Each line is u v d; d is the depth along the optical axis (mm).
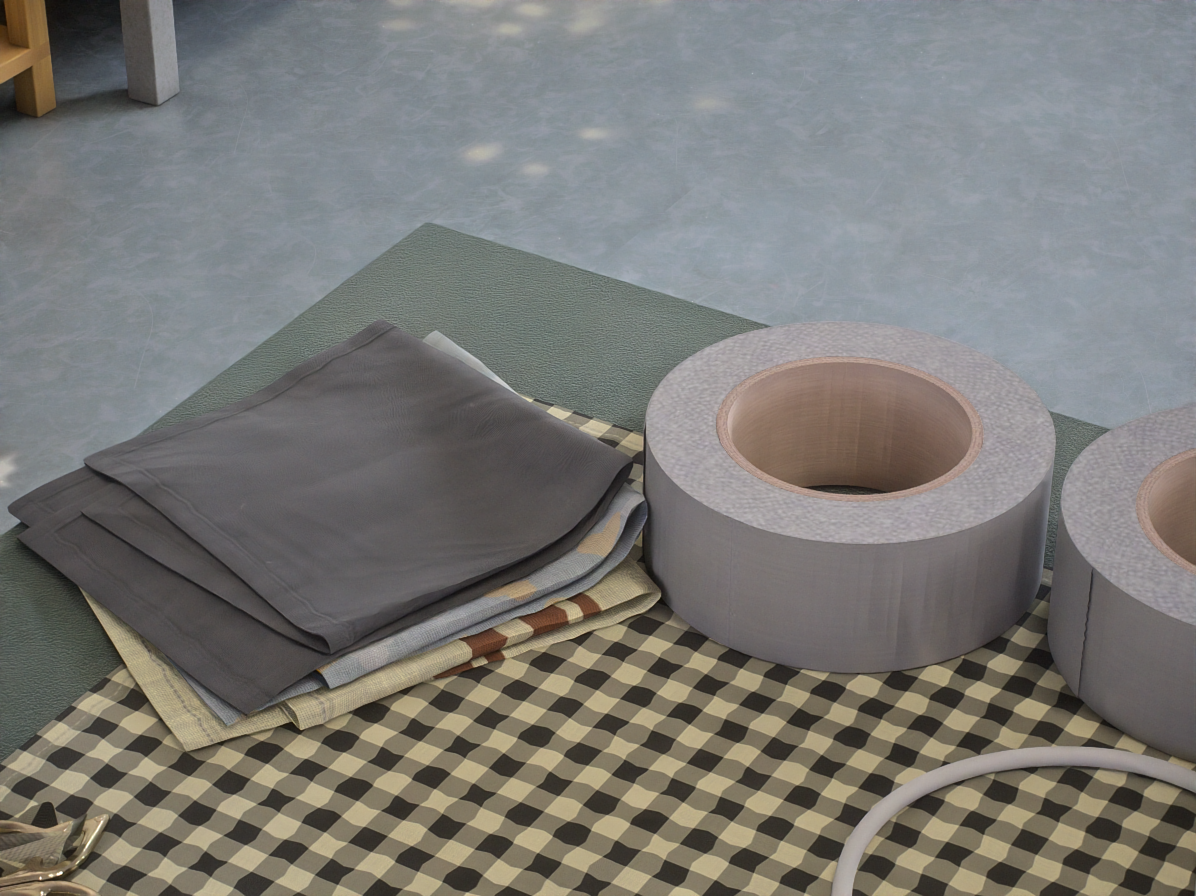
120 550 939
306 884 816
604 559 920
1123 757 855
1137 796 849
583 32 3269
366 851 828
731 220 2911
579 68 3193
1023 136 3063
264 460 972
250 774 856
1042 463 906
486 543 930
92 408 2619
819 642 891
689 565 904
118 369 2674
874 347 963
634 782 853
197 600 913
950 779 849
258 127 3075
